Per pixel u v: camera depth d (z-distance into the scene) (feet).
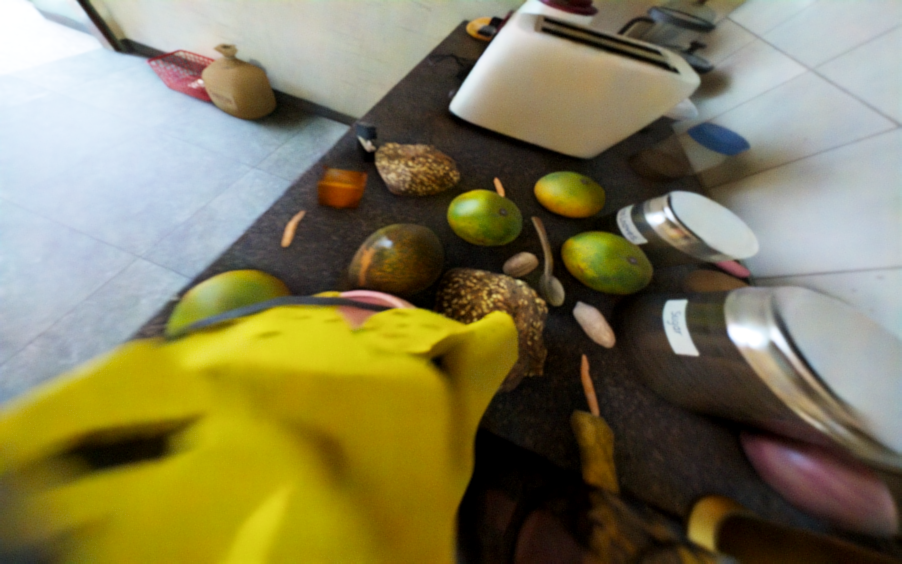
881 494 0.577
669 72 1.071
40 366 2.318
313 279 0.859
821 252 1.038
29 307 2.564
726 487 0.694
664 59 1.171
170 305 0.748
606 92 1.135
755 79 1.672
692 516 0.634
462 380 0.228
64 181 3.446
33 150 3.659
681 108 1.650
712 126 1.332
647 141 1.815
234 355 0.169
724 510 0.639
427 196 1.167
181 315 0.602
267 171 4.100
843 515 0.580
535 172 1.399
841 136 1.174
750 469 0.728
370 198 1.107
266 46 4.227
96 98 4.488
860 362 0.568
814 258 1.045
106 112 4.325
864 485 0.586
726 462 0.729
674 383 0.744
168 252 3.099
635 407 0.778
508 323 0.347
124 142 4.001
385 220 1.050
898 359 0.590
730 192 1.438
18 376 2.257
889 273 0.883
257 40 4.189
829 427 0.525
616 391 0.796
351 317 0.756
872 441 0.489
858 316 0.650
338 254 0.927
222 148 4.245
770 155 1.371
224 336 0.221
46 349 2.394
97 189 3.451
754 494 0.695
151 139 4.123
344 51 3.800
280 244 0.915
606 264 0.893
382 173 1.150
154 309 2.721
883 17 1.279
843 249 0.995
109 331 2.549
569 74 1.128
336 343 0.187
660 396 0.808
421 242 0.715
